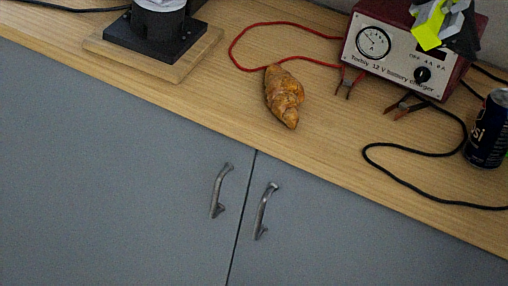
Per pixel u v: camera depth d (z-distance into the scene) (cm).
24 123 161.2
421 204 117.9
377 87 141.0
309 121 131.6
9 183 174.1
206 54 144.8
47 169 164.5
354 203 126.4
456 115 136.3
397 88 141.2
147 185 150.5
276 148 127.1
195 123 136.2
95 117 149.0
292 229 136.2
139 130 144.4
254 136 128.3
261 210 132.5
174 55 137.8
